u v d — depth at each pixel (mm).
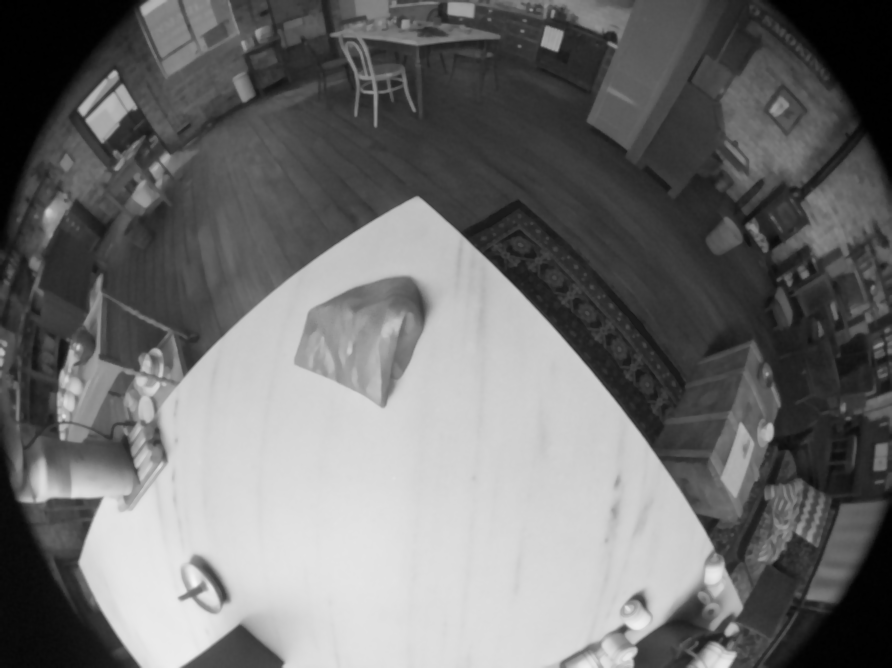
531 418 324
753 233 1761
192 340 1141
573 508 290
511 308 367
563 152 1797
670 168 1594
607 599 241
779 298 1318
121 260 1366
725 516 659
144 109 1003
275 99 2164
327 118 1879
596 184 1694
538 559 267
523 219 1503
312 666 177
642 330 1327
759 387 797
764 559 438
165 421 282
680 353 1310
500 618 237
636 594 239
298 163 1647
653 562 257
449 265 383
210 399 303
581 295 1367
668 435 1065
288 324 345
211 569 215
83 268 885
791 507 464
